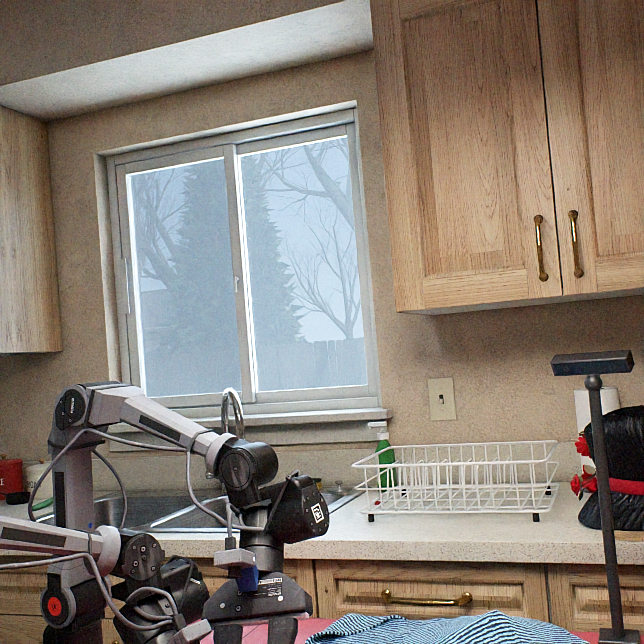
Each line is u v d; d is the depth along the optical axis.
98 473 2.520
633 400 1.980
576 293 1.714
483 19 1.794
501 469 2.073
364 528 1.665
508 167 1.775
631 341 1.983
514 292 1.761
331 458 2.241
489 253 1.784
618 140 1.689
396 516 1.760
